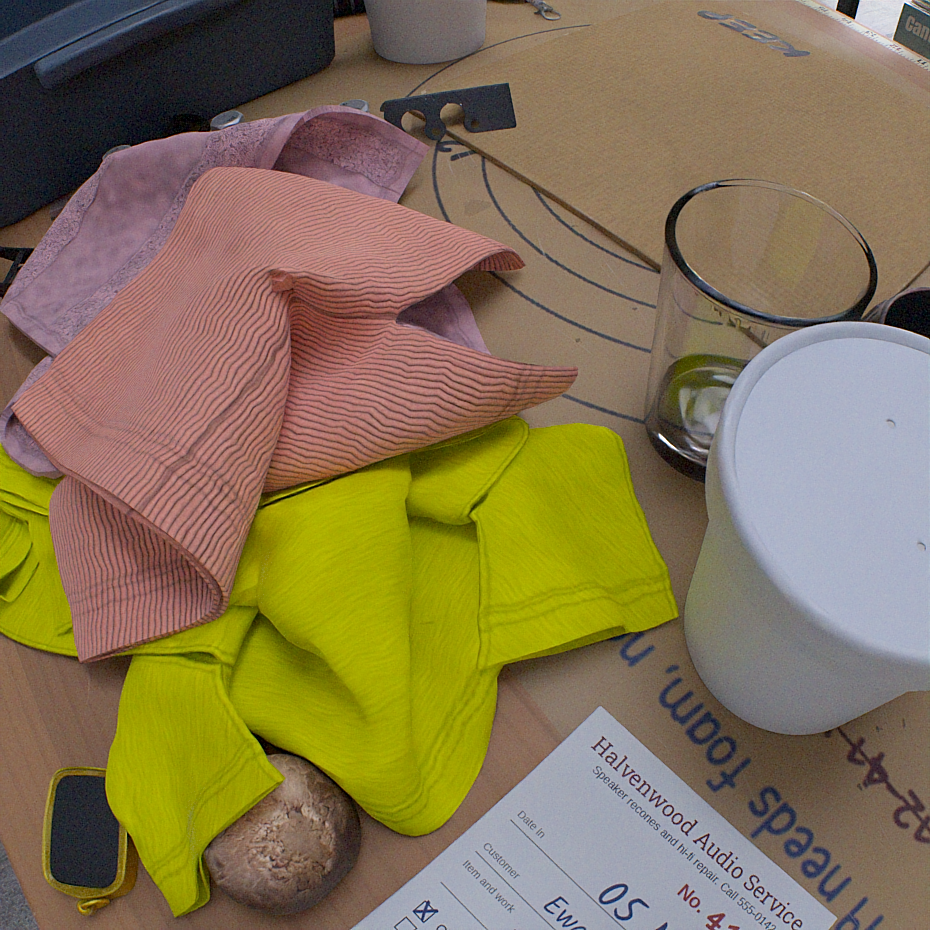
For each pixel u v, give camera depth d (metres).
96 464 0.237
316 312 0.275
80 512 0.255
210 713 0.217
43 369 0.309
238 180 0.321
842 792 0.220
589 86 0.443
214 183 0.324
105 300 0.332
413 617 0.257
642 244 0.357
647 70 0.455
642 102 0.431
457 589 0.254
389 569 0.243
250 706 0.230
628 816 0.221
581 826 0.220
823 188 0.382
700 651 0.236
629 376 0.318
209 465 0.234
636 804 0.223
